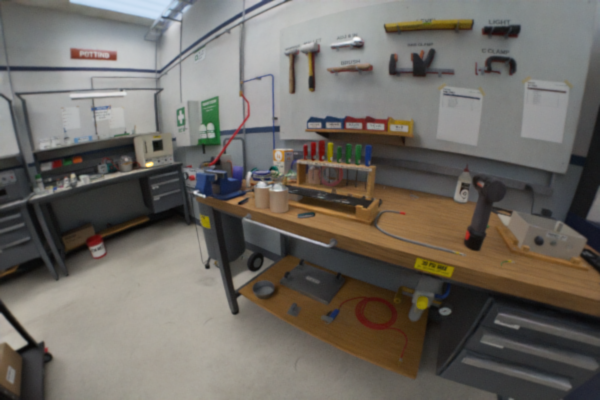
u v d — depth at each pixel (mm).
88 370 705
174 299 1405
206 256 2017
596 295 214
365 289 1318
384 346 888
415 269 477
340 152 923
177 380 815
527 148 631
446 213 726
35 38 976
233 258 1654
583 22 312
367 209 632
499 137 703
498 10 492
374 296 1248
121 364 810
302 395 811
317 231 625
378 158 1114
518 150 661
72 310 1061
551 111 512
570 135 486
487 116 708
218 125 1860
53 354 703
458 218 675
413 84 868
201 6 1529
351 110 1108
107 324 1045
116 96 1792
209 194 838
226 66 1588
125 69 1930
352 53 979
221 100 1749
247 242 2137
